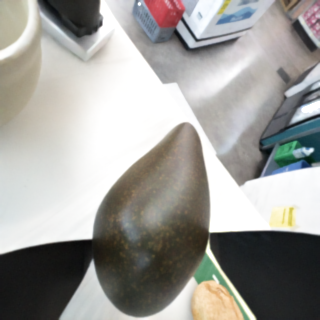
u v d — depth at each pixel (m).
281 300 0.061
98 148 0.189
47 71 0.193
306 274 0.053
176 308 0.171
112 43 0.261
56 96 0.187
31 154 0.156
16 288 0.056
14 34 0.132
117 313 0.148
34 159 0.155
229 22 2.317
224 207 0.253
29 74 0.095
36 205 0.144
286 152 1.807
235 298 0.206
